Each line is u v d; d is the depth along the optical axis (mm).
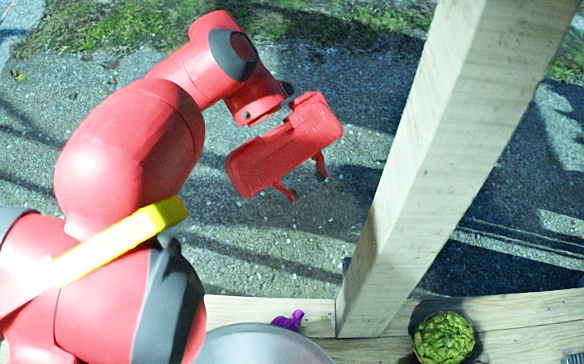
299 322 879
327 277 2011
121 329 313
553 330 982
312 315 984
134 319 317
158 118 383
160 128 378
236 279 1970
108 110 370
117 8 3051
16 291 302
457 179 508
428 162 483
